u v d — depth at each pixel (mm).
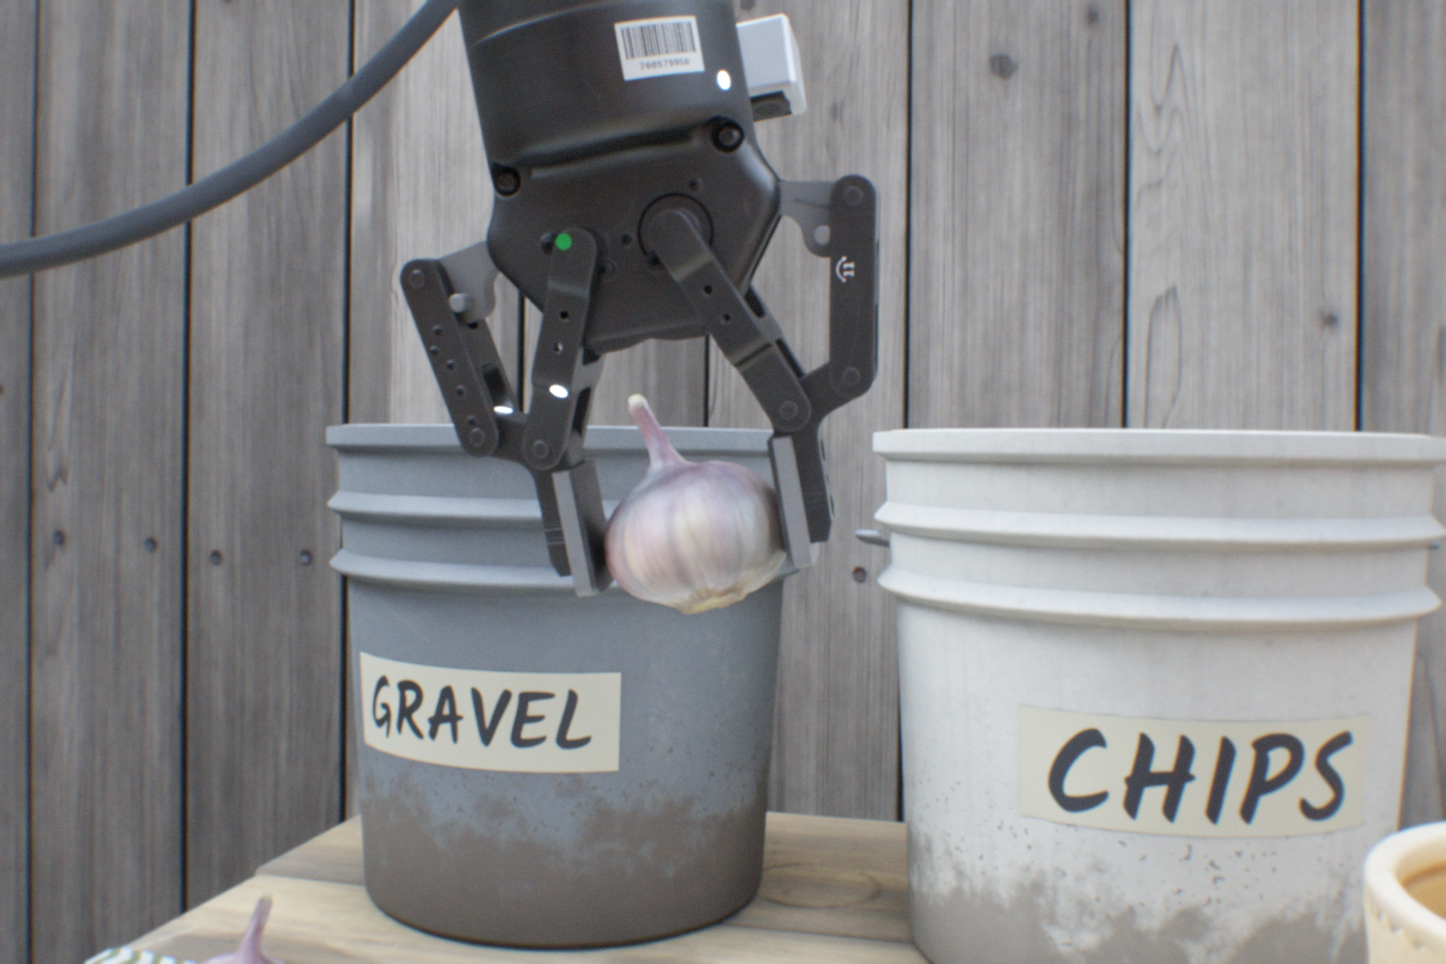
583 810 604
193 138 1041
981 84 881
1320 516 502
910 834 613
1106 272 861
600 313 369
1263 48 835
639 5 332
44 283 1068
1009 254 877
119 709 1051
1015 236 876
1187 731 508
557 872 604
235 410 1023
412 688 619
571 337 366
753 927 651
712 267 355
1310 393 830
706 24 343
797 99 432
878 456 898
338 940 617
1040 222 872
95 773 1058
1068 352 867
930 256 891
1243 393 840
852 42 901
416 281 375
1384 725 531
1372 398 821
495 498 593
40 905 1072
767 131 916
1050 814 530
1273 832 510
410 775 623
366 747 654
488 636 600
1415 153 814
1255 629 501
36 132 1071
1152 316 853
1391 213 818
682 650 616
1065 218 867
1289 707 507
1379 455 503
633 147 356
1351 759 519
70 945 1065
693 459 609
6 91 1075
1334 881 521
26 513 1072
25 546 1072
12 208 1074
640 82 334
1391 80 817
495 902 608
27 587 1072
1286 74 832
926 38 891
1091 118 863
